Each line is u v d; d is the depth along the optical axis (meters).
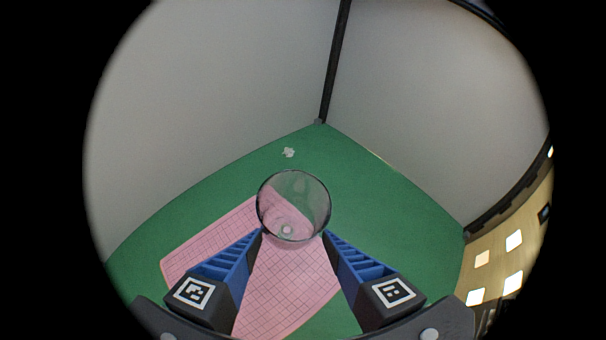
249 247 0.079
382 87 0.589
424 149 0.588
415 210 0.592
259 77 0.470
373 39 0.469
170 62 0.185
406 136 0.630
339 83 0.736
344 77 0.694
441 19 0.202
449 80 0.351
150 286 0.149
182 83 0.262
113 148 0.117
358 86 0.672
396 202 0.611
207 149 0.480
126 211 0.205
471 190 0.453
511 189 0.242
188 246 0.335
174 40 0.147
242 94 0.465
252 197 0.526
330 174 0.666
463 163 0.454
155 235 0.299
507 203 0.256
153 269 0.207
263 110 0.591
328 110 0.894
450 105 0.402
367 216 0.547
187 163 0.430
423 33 0.305
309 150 0.754
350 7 0.409
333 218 0.525
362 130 0.800
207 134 0.446
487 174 0.360
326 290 0.348
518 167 0.195
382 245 0.469
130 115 0.149
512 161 0.223
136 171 0.234
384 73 0.542
